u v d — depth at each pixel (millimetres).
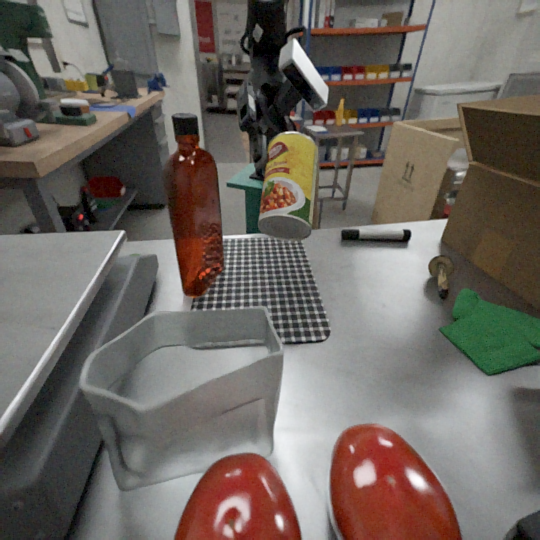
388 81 3692
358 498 191
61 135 1175
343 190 2951
